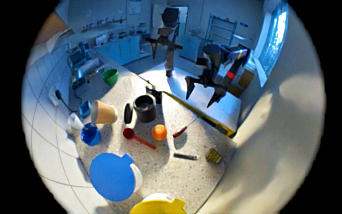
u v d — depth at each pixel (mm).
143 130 403
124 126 402
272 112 227
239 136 436
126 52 2295
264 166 127
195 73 2539
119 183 149
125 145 344
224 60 318
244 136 376
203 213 152
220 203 150
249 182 134
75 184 94
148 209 114
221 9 1623
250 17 1231
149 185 250
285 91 171
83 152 267
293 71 123
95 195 137
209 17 1857
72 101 446
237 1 1097
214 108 610
